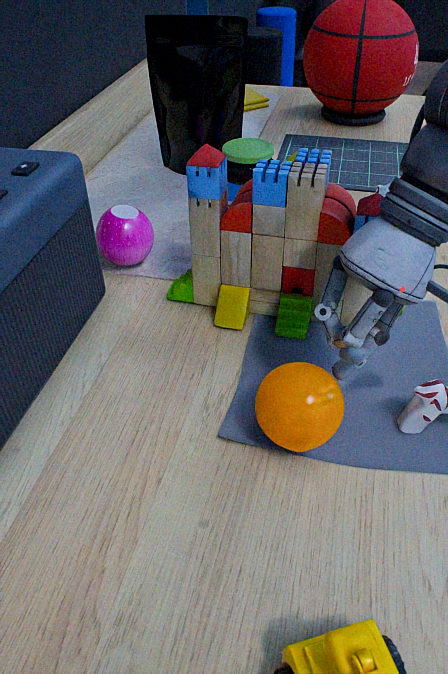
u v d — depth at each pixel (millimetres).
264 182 548
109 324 648
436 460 490
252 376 576
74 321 601
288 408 454
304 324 611
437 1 4409
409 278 406
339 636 303
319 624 387
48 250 526
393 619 388
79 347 618
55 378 582
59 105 880
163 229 807
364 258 410
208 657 372
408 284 407
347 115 1161
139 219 692
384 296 407
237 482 480
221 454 503
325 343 613
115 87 1023
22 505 466
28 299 504
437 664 363
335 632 306
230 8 1796
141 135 1091
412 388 558
